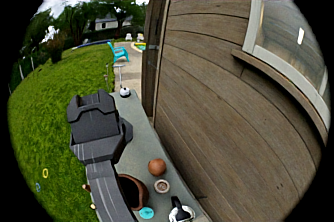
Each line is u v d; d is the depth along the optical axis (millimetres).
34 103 1092
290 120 157
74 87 1935
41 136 728
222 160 459
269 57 181
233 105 375
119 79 2467
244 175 325
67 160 749
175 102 797
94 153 109
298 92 112
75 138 119
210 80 460
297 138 124
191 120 659
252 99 293
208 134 536
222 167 459
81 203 424
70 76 2382
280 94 188
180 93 710
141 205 158
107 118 152
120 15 10901
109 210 59
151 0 615
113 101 159
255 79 266
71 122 119
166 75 837
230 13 247
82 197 498
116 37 12976
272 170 198
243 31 242
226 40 325
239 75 323
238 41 278
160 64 891
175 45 638
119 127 156
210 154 540
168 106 916
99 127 144
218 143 477
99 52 5149
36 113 918
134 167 385
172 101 835
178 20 533
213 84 450
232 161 397
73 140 118
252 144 303
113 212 59
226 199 412
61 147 824
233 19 252
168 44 715
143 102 1378
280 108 194
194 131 649
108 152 116
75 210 313
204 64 468
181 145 836
